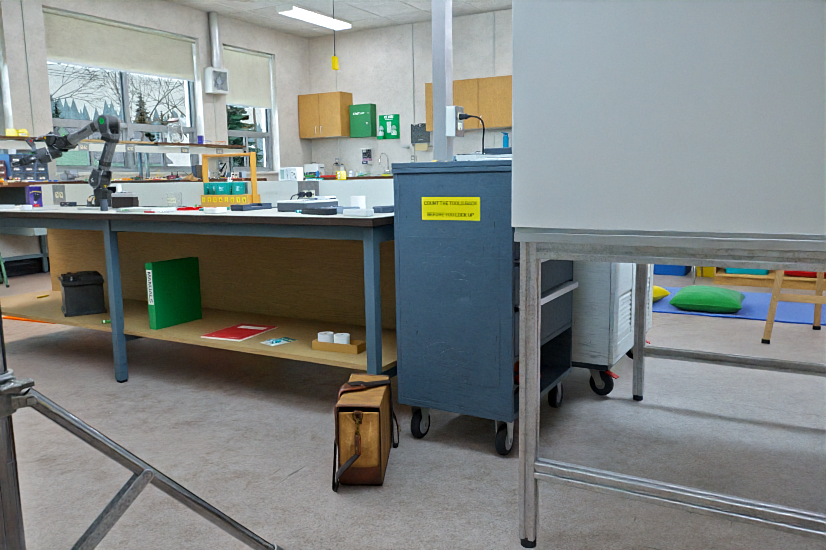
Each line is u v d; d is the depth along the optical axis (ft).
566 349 8.530
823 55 3.945
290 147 32.801
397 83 31.297
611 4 4.490
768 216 4.195
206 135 28.225
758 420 8.057
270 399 9.137
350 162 33.167
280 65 31.867
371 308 7.564
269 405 8.896
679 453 7.154
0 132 21.528
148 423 8.314
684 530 5.618
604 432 7.769
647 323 10.520
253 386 9.723
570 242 4.859
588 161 4.700
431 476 6.711
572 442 7.496
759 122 4.152
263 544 4.096
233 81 29.753
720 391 9.140
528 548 5.389
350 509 6.073
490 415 6.996
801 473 6.633
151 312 9.878
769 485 6.392
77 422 3.501
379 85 31.786
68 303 10.946
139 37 25.537
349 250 9.867
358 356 8.219
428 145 30.552
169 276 10.027
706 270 18.953
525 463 5.330
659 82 4.406
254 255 10.803
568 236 4.860
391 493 6.365
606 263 8.591
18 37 21.386
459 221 6.881
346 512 6.020
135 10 24.974
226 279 11.182
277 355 8.501
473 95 28.405
